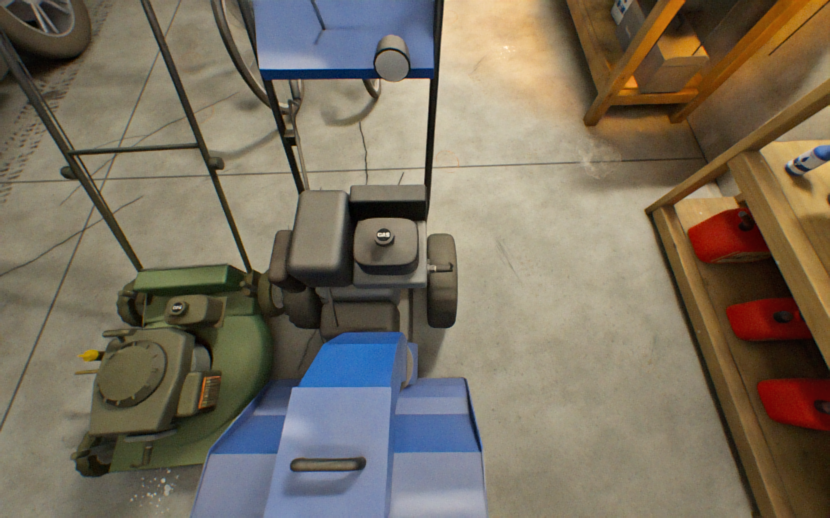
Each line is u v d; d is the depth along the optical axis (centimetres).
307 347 129.1
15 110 178.9
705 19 162.9
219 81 187.7
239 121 175.7
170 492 110.4
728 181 154.1
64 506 108.8
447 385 99.6
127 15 211.6
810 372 116.2
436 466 71.1
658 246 146.4
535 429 117.8
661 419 119.0
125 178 161.1
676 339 130.3
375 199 76.0
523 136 171.6
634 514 107.9
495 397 121.9
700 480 111.7
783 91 129.5
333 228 73.0
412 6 72.5
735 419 112.2
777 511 100.3
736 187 150.3
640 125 174.5
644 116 177.1
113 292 138.0
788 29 127.0
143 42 201.1
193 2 217.0
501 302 136.3
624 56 139.0
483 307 135.5
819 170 103.1
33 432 117.4
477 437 78.1
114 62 194.0
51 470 112.9
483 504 67.5
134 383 87.5
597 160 165.4
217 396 102.0
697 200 144.5
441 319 106.5
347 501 37.7
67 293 137.9
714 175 120.2
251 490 68.8
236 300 120.6
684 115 169.0
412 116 177.1
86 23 196.3
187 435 104.1
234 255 144.8
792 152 105.9
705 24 163.0
